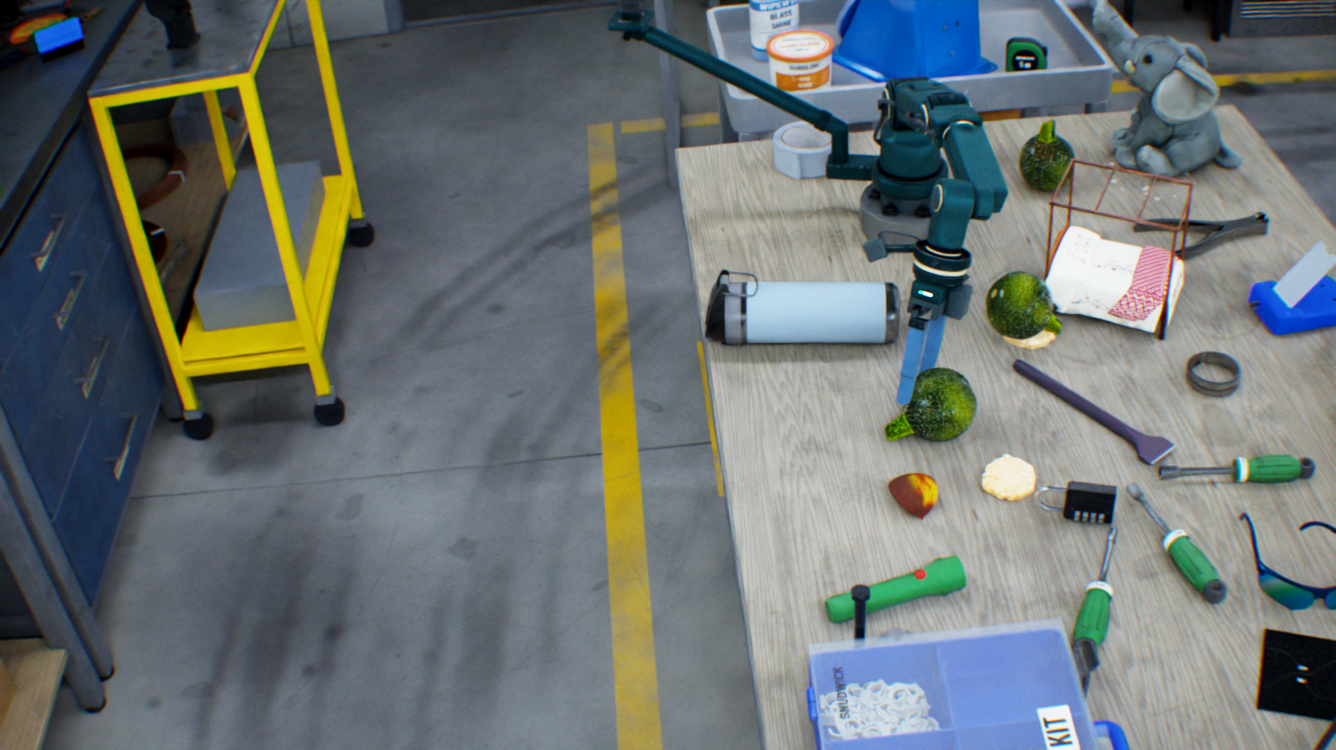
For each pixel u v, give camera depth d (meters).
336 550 2.818
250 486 2.998
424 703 2.480
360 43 4.889
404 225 3.830
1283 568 1.491
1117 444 1.687
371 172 4.094
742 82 2.044
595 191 3.889
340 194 3.549
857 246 2.085
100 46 2.762
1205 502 1.590
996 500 1.629
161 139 4.021
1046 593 1.503
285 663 2.576
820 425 1.765
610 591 2.675
